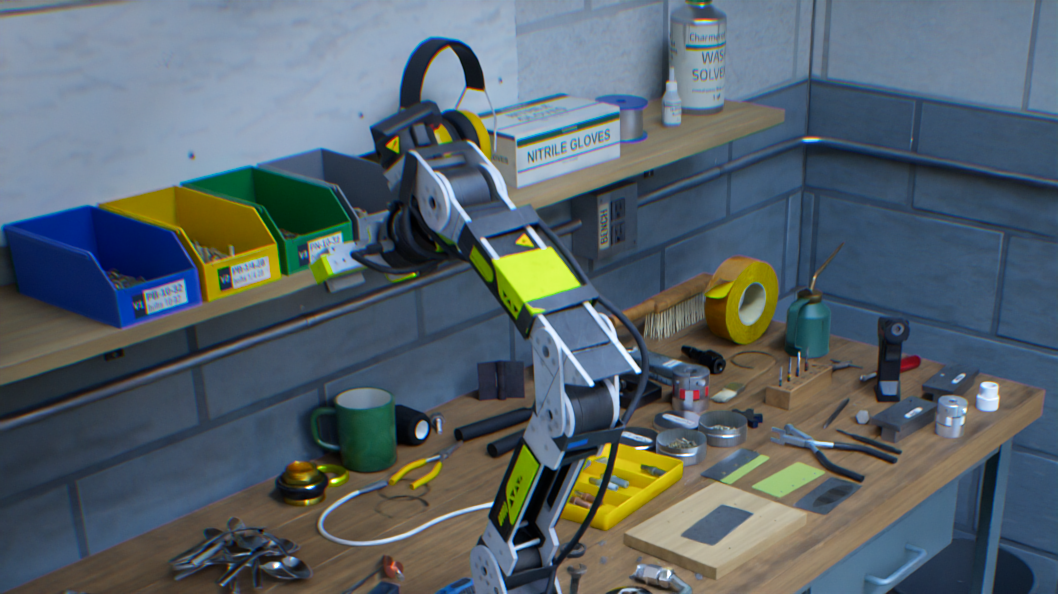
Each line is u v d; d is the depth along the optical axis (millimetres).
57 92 1863
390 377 2452
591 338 1587
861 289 3244
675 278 2974
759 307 2796
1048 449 3140
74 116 1887
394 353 2447
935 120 3021
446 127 2217
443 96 2330
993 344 3122
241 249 1978
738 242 3107
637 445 2407
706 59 2639
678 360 2642
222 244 1994
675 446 2390
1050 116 2896
